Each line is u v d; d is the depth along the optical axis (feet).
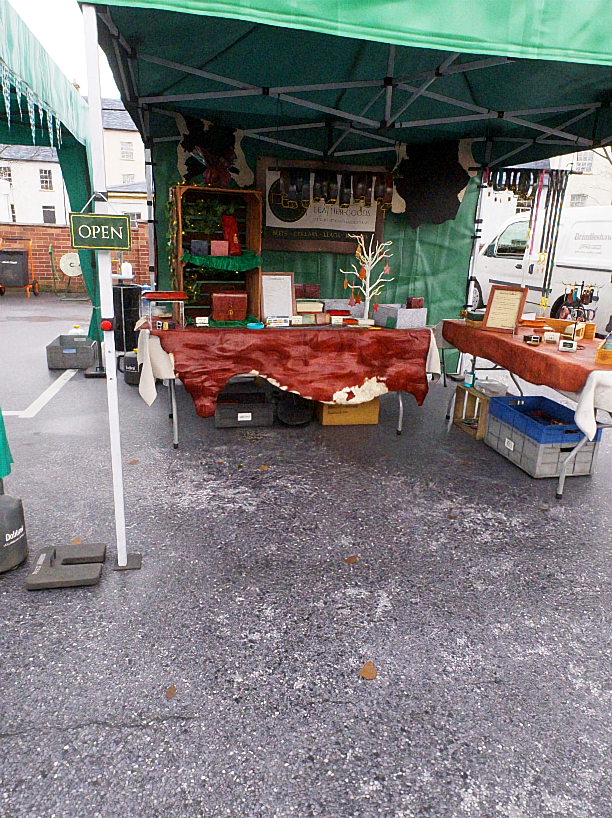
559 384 9.564
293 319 11.829
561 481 9.949
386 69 13.410
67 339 19.026
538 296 27.739
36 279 36.202
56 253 36.012
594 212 24.422
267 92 10.510
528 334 12.240
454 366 18.465
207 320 11.127
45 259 35.977
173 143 14.831
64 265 32.781
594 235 24.175
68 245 36.025
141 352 12.760
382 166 15.979
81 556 7.415
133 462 10.741
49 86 10.598
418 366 12.319
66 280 36.594
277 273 11.996
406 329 12.111
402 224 16.781
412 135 16.118
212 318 12.157
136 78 12.166
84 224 6.026
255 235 11.590
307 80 13.631
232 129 14.904
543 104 13.292
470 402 13.922
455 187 16.524
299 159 15.622
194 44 10.804
